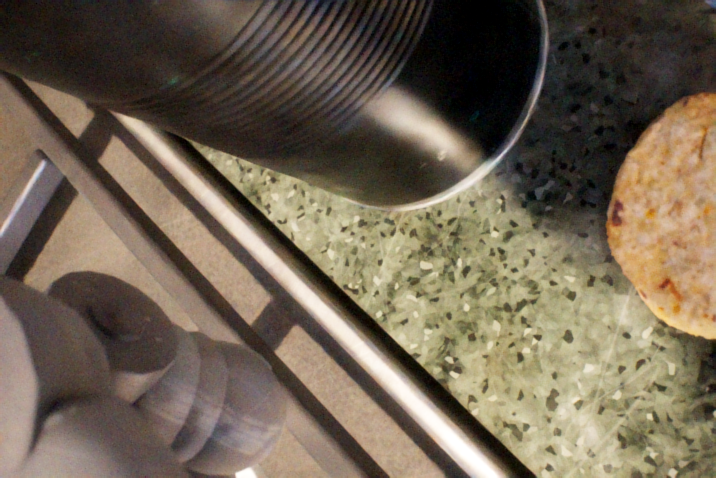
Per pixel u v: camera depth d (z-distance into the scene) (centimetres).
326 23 21.8
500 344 29.6
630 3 29.2
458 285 30.7
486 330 29.9
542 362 28.7
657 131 26.9
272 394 8.7
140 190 40.3
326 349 33.9
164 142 37.8
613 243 27.1
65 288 7.9
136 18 18.8
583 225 28.8
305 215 34.4
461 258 30.8
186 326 37.6
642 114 28.4
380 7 22.8
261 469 34.5
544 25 30.3
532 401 28.7
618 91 28.9
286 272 33.4
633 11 29.1
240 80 21.8
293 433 28.6
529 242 29.6
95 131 42.4
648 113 28.3
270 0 20.3
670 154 26.6
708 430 25.9
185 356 8.3
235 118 23.3
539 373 28.7
